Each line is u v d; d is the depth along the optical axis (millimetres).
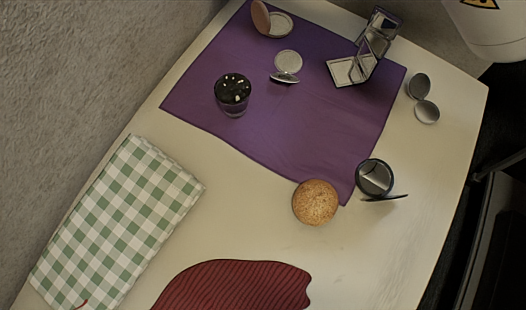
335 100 600
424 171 558
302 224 522
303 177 542
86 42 401
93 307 445
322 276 494
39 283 454
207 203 531
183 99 595
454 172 559
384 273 496
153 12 500
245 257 502
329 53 639
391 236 517
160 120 580
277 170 552
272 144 568
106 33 428
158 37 551
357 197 540
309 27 662
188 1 573
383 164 553
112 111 537
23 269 470
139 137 562
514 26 201
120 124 578
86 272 467
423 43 718
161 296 470
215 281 479
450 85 625
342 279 493
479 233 1053
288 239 514
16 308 449
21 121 356
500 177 1111
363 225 523
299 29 659
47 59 352
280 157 560
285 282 482
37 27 314
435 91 618
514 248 916
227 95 509
